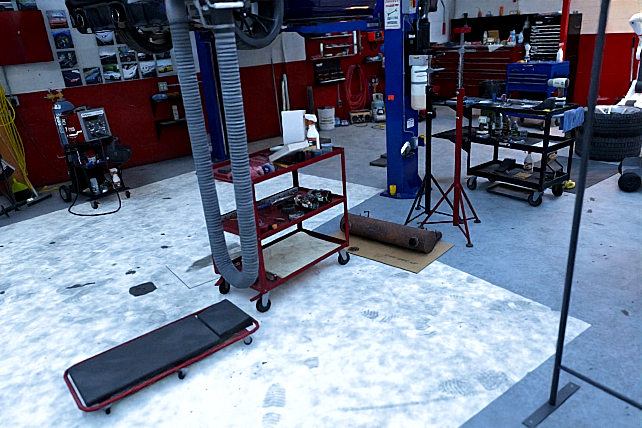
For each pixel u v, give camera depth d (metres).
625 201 4.400
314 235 3.784
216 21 2.127
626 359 2.446
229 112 2.275
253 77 7.661
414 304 3.059
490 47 8.657
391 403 2.280
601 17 1.601
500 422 2.128
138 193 5.711
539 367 2.437
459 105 3.648
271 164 2.890
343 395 2.352
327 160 6.498
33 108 6.010
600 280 3.167
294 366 2.581
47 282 3.714
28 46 5.661
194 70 2.460
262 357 2.671
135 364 2.510
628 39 7.610
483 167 5.032
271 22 4.175
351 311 3.036
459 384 2.366
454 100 4.996
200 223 4.651
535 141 4.562
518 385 2.331
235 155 2.353
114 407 2.389
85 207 5.362
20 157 5.790
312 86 8.338
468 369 2.461
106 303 3.349
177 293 3.409
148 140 6.942
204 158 2.593
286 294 3.288
